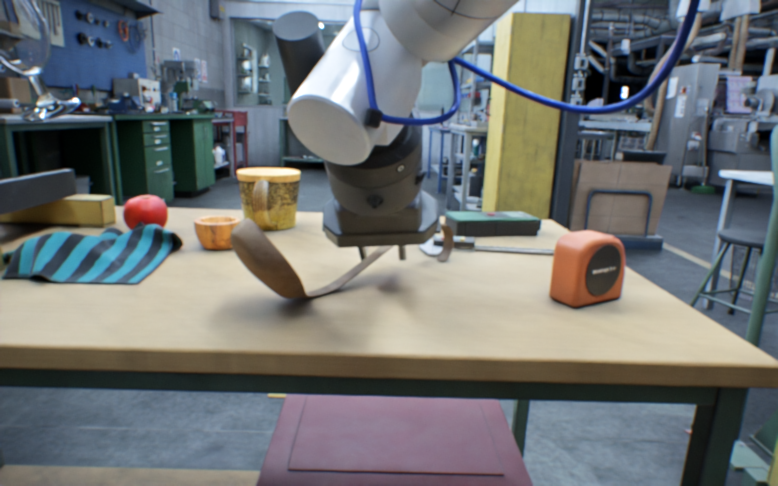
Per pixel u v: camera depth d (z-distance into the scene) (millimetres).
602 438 1650
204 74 7950
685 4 8443
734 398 447
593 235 539
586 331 478
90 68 4795
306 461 796
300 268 639
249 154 9292
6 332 434
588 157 14370
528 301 551
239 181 825
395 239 537
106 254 613
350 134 355
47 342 419
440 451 830
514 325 486
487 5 275
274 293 549
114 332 441
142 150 4403
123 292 536
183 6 7041
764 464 1309
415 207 496
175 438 1576
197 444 1552
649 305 551
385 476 772
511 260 708
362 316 495
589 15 3656
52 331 439
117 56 5278
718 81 7830
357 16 356
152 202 751
